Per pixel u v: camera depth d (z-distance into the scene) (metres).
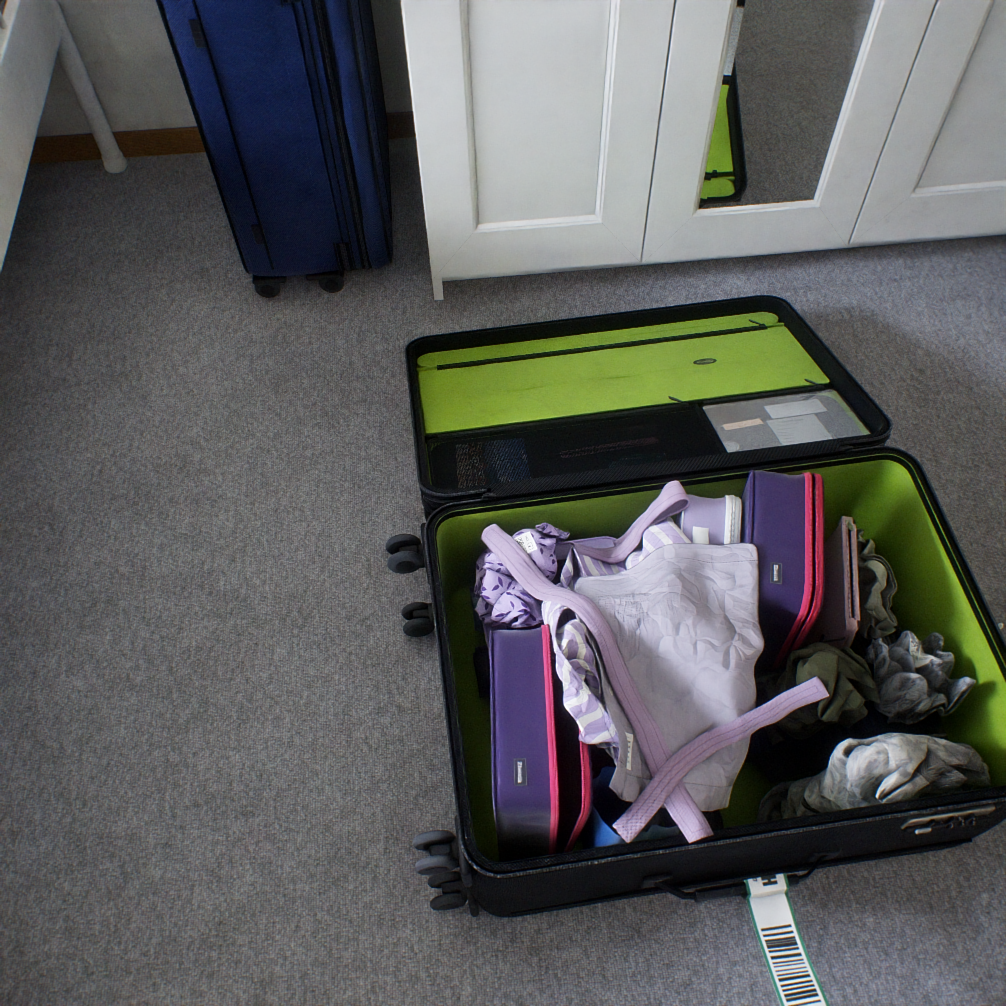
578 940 1.253
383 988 1.227
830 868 1.295
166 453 1.687
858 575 1.372
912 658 1.212
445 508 1.304
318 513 1.614
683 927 1.259
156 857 1.319
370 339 1.823
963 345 1.788
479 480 1.410
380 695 1.438
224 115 1.523
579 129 1.574
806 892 1.280
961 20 1.474
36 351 1.821
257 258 1.767
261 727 1.415
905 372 1.756
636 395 1.548
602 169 1.637
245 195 1.652
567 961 1.240
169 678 1.459
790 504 1.232
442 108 1.511
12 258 1.957
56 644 1.493
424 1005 1.216
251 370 1.787
